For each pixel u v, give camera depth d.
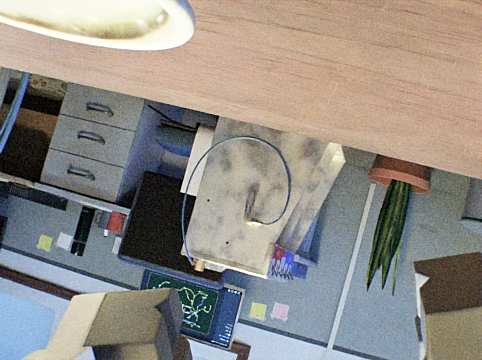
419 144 0.384
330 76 0.307
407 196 3.814
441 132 0.345
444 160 0.404
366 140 0.412
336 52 0.273
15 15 0.247
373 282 4.070
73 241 4.434
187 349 0.118
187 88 0.408
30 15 0.247
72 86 3.896
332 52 0.274
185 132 3.200
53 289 4.402
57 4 0.245
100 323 0.106
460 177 4.055
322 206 4.181
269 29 0.268
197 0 0.258
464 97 0.281
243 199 2.153
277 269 2.240
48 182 3.847
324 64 0.293
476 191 3.753
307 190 2.354
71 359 0.098
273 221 2.111
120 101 3.831
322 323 4.092
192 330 3.984
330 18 0.239
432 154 0.398
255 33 0.278
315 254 4.152
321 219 4.172
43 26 0.249
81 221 4.259
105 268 4.373
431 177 4.086
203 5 0.262
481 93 0.269
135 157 3.865
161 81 0.408
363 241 4.111
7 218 4.279
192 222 2.167
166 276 4.037
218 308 3.964
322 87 0.328
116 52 0.368
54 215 4.481
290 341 4.111
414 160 0.428
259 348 4.139
